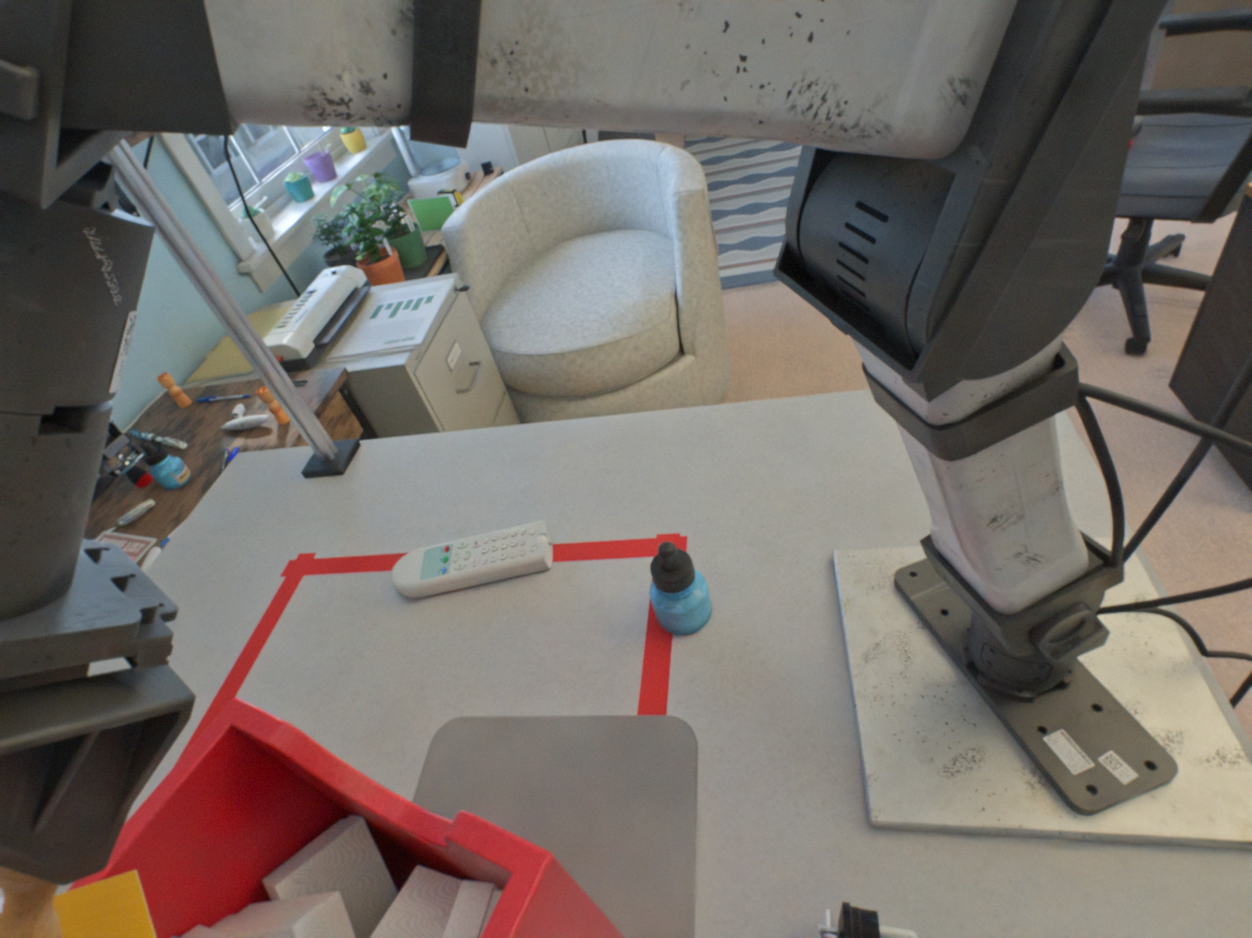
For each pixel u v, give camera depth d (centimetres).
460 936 28.0
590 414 185.0
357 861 36.8
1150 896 38.4
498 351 182.6
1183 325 194.8
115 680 19.2
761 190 329.6
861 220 22.5
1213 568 140.7
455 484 80.0
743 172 351.1
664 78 15.8
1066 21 15.7
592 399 183.2
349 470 87.1
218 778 32.6
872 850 43.1
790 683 52.4
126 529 112.2
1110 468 28.7
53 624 17.0
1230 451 150.0
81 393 16.3
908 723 47.2
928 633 51.7
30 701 17.5
